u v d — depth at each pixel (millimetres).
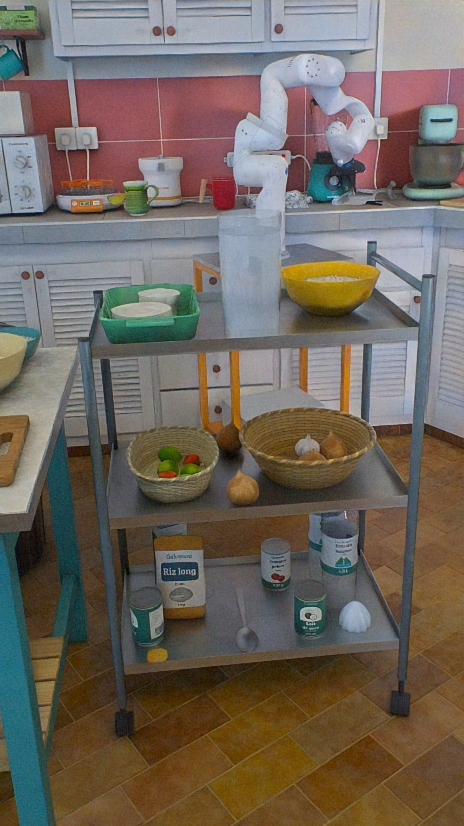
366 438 1674
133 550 2385
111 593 1535
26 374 1605
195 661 1633
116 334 1404
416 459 1494
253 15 2681
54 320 2808
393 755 1619
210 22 2675
